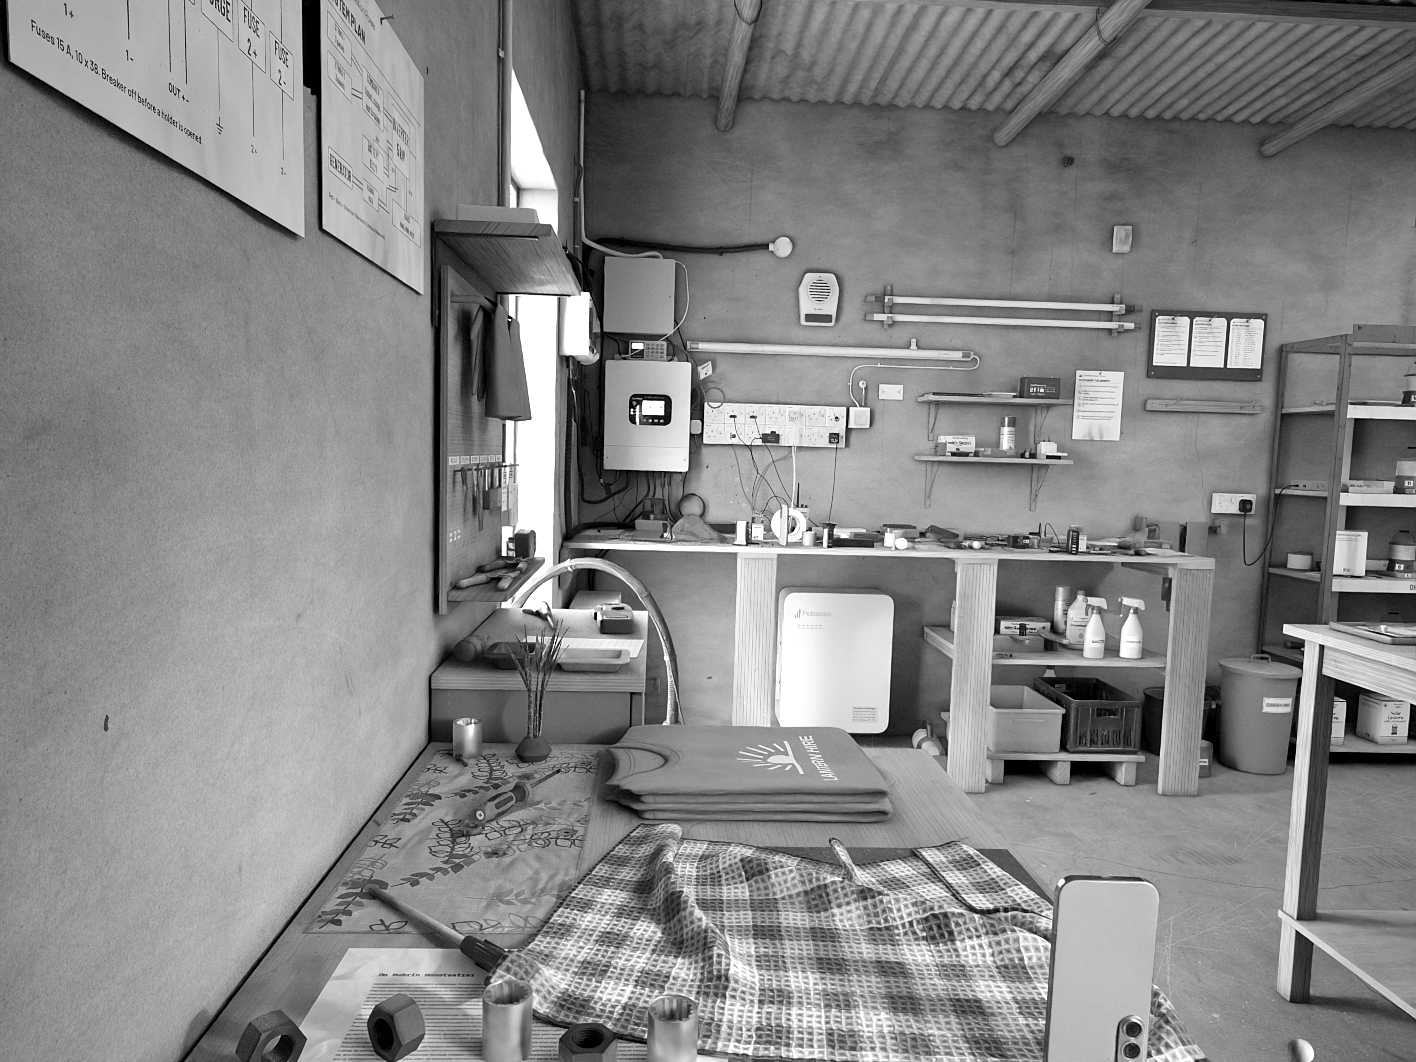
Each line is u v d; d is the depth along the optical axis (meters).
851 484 4.204
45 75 0.510
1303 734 2.236
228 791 0.763
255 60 0.768
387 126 1.137
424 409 1.369
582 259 4.059
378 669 1.168
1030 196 4.132
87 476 0.565
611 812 1.176
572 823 1.136
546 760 1.360
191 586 0.695
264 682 0.828
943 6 3.245
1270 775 3.930
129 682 0.616
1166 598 3.947
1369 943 2.149
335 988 0.782
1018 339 4.183
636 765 1.277
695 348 4.078
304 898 0.941
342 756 1.048
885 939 0.880
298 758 0.911
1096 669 4.332
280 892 0.877
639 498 4.164
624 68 3.789
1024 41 3.488
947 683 4.304
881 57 3.658
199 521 0.704
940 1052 0.717
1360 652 2.015
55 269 0.532
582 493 3.906
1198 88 3.854
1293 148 4.169
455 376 1.469
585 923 0.895
